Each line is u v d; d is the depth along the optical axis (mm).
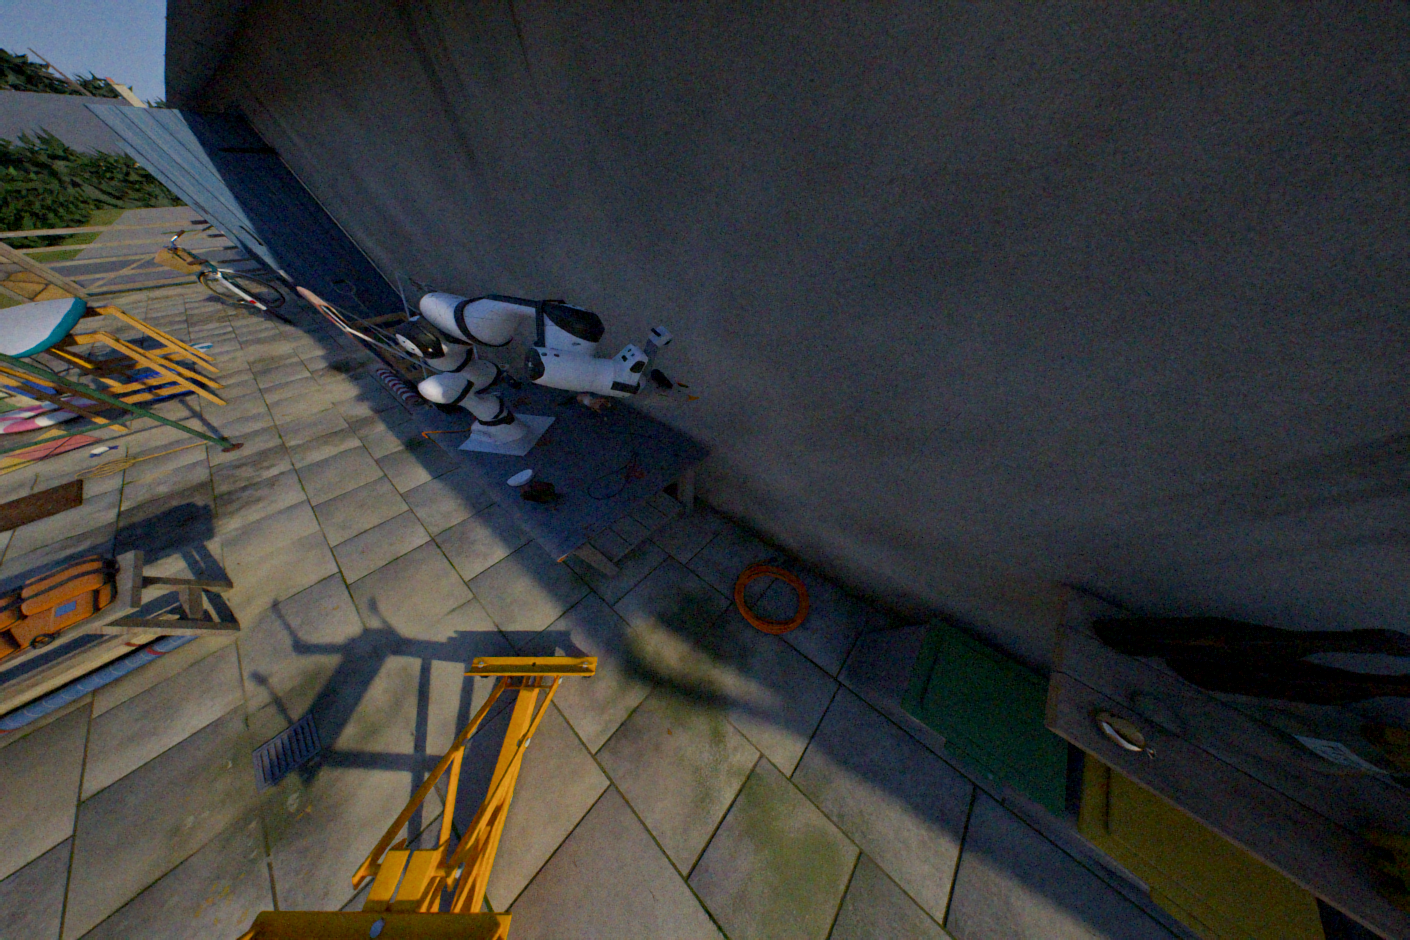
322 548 1629
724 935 796
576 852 895
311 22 868
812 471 927
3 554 1624
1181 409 378
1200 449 393
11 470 2081
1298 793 433
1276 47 224
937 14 294
